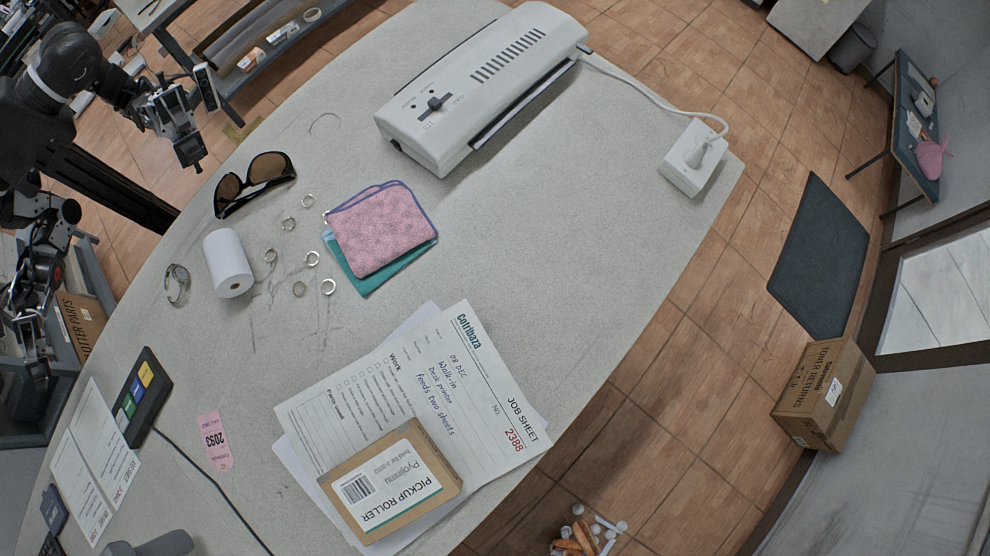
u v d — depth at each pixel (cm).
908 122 113.4
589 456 128.4
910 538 52.2
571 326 48.4
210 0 190.5
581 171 53.0
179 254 50.7
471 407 45.3
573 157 53.5
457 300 49.1
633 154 53.8
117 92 42.6
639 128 54.9
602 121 55.1
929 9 96.5
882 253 144.5
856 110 168.5
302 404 45.1
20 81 24.0
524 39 50.1
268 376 46.8
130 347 47.3
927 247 109.7
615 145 54.1
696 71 167.0
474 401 45.4
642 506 123.6
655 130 54.9
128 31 192.4
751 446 127.2
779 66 172.2
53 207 42.6
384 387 45.8
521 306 48.9
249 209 52.1
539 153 53.6
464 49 50.4
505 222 51.3
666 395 132.7
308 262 50.2
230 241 46.1
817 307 138.9
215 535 41.2
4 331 32.4
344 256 49.5
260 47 145.4
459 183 52.6
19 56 105.2
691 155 48.3
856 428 103.5
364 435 44.5
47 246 41.6
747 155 155.8
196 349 47.5
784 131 160.3
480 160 53.4
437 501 38.6
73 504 39.7
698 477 125.3
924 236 113.2
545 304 49.0
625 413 131.6
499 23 52.0
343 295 49.2
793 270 142.7
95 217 151.4
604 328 48.3
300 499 43.2
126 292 49.3
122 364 46.6
